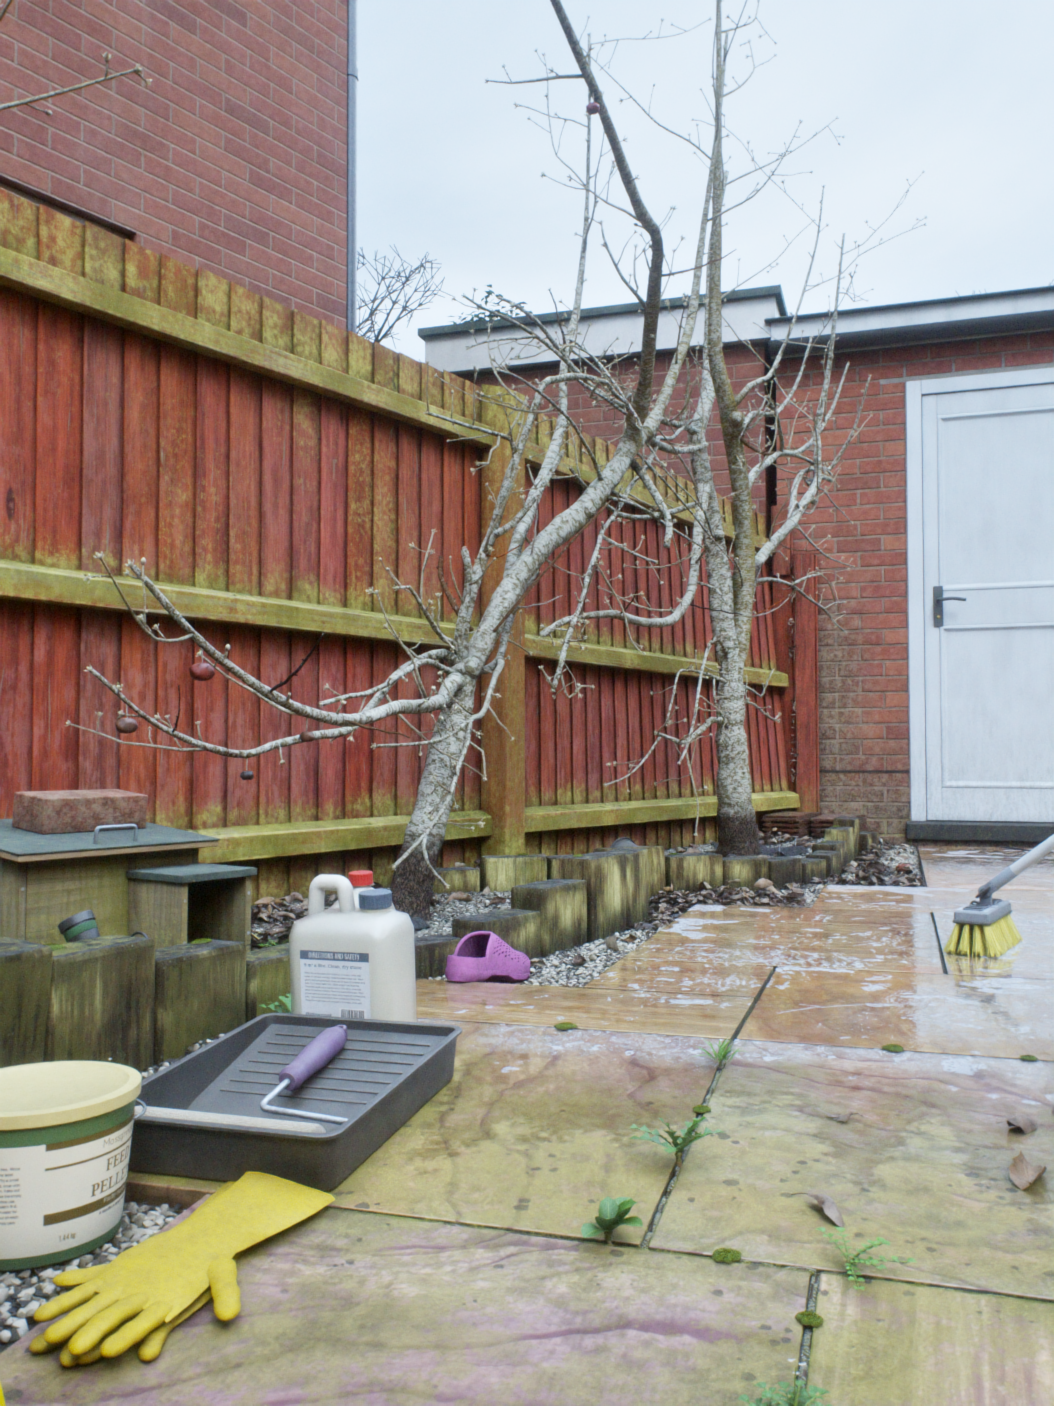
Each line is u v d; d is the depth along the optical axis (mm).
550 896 2499
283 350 3001
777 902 3187
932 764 5382
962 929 2355
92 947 1572
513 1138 1289
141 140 4161
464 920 2329
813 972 2118
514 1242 1054
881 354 5513
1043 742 5252
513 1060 1551
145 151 4174
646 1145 1260
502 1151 1254
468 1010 1810
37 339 2446
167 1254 989
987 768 5318
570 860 2697
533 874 3176
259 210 4595
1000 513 5342
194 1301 955
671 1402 822
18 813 2122
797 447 5613
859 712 5481
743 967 2173
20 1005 1428
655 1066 1513
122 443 2612
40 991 1455
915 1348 880
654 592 4590
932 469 5430
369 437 3254
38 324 2446
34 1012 1449
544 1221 1092
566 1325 922
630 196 2590
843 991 1943
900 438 5469
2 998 1400
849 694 5497
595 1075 1485
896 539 5458
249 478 2899
